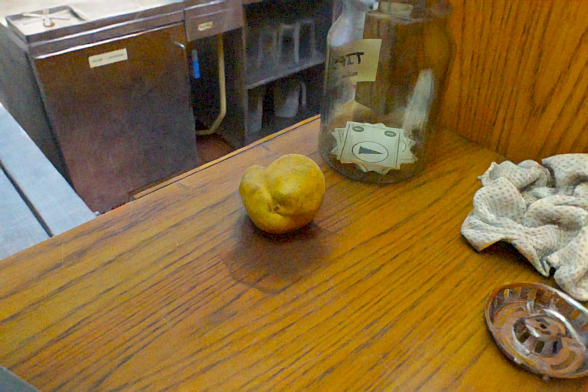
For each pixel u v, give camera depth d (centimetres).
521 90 50.7
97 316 36.5
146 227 44.2
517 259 42.9
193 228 44.3
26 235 58.6
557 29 45.7
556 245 42.5
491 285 40.5
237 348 34.9
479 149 56.5
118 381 32.6
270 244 43.1
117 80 143.8
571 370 34.5
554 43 46.4
